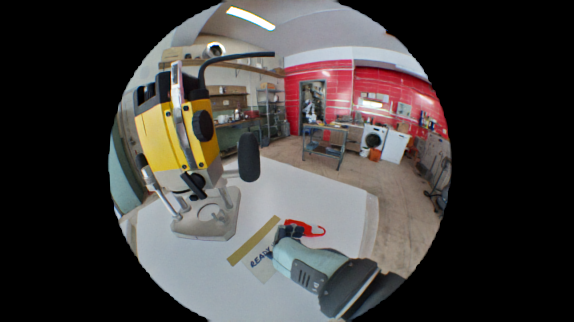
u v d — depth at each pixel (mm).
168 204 164
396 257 492
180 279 86
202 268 121
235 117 2281
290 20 1231
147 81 824
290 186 335
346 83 2563
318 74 2928
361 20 679
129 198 798
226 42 1665
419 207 848
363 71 2856
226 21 1013
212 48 1487
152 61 677
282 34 1801
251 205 269
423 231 527
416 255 361
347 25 1029
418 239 495
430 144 1345
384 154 2244
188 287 79
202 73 114
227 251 161
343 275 52
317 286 61
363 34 1124
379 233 790
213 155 146
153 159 108
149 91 68
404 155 2534
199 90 114
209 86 1908
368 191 1385
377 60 1637
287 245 104
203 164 121
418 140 2211
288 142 3634
